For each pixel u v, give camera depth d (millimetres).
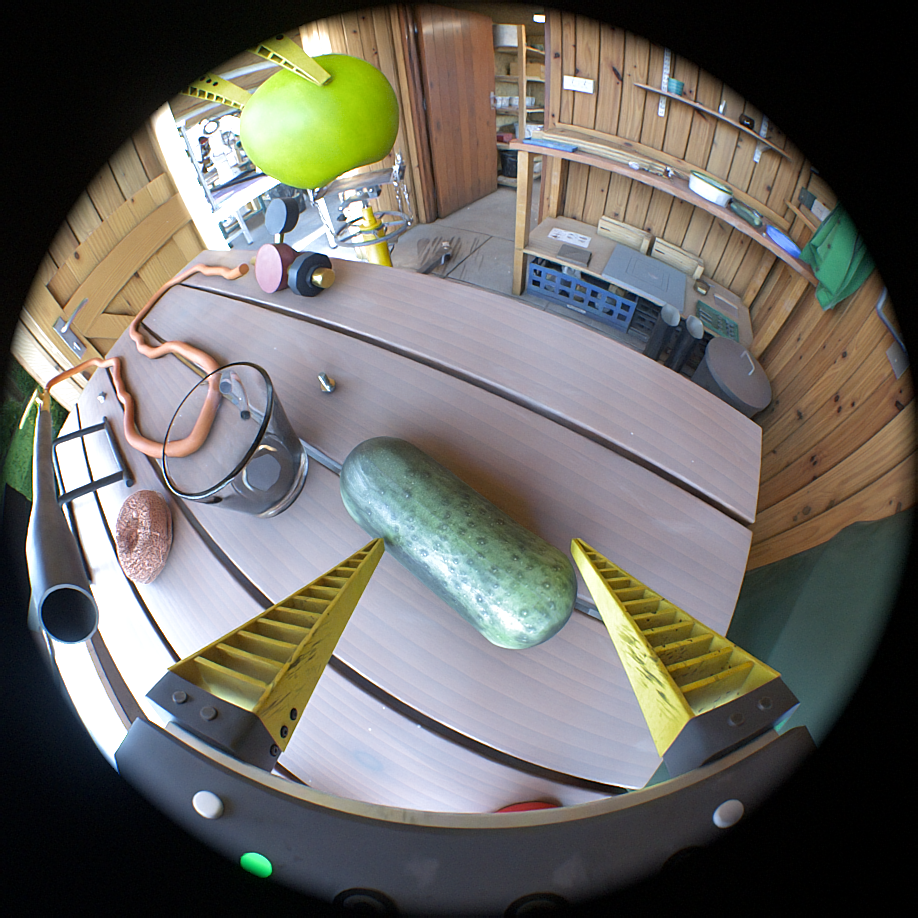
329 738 144
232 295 343
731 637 197
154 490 222
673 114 641
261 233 2461
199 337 307
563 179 1345
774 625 149
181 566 192
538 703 151
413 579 187
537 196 2308
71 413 306
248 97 81
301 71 56
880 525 97
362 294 299
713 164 753
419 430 228
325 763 135
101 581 182
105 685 143
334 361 262
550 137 853
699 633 73
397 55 802
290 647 73
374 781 130
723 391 948
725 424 217
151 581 186
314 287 288
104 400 295
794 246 594
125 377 306
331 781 128
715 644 65
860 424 356
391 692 159
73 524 205
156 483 225
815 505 501
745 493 192
